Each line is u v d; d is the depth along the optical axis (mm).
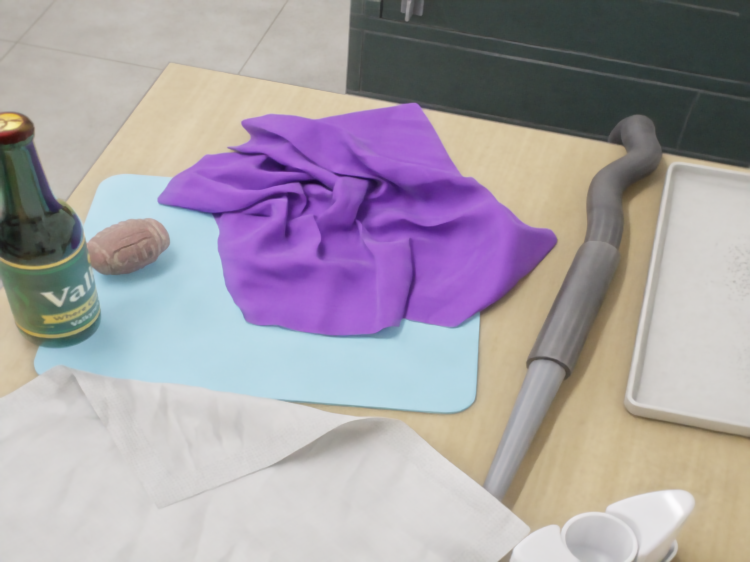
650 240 1028
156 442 860
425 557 812
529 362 909
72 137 2392
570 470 866
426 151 1093
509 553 818
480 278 969
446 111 2054
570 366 900
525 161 1091
